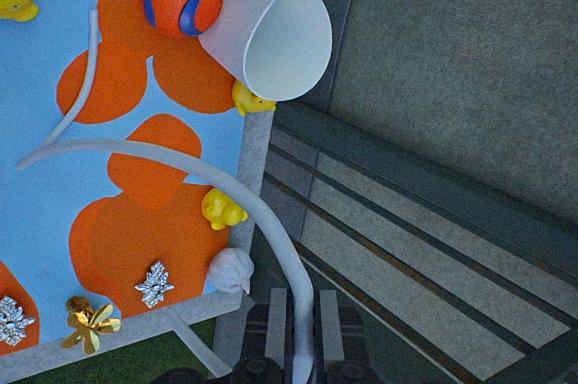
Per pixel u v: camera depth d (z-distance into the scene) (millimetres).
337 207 1328
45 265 456
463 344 1070
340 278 667
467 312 639
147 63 429
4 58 368
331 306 152
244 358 130
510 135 936
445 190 983
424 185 1020
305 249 722
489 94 959
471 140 999
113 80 419
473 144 997
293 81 411
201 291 580
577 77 834
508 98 930
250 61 442
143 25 414
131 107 438
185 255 543
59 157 421
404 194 959
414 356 511
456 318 1076
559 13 844
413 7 1069
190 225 530
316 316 148
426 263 1122
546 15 861
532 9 878
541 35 871
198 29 378
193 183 509
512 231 885
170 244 526
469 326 1053
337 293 594
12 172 405
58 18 376
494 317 1006
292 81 411
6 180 405
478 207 931
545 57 870
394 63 1126
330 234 1362
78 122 418
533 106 896
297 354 162
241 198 170
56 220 444
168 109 459
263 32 443
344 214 1310
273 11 422
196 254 552
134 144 224
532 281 935
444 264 1084
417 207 1123
